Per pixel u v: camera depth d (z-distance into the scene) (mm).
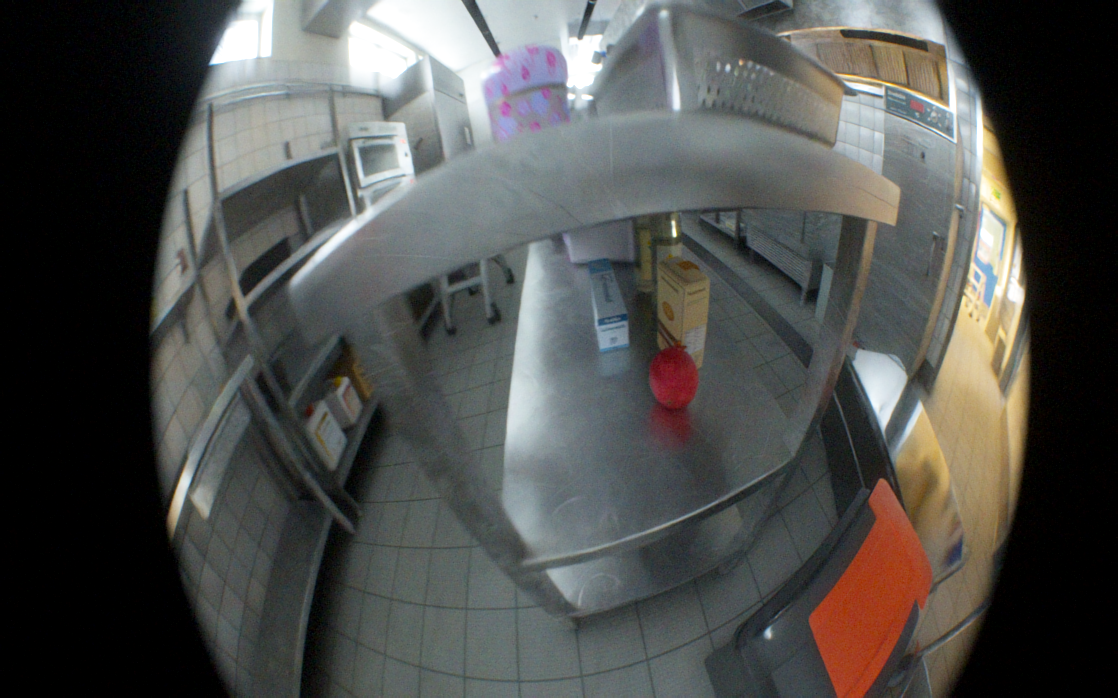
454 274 2949
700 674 469
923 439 314
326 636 439
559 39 3940
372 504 956
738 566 649
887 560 160
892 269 622
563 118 202
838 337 225
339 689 309
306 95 639
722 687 353
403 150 1567
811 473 759
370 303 106
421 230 98
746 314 1541
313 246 735
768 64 111
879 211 120
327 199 1003
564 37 3949
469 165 90
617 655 559
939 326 506
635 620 621
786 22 1081
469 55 3393
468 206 99
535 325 735
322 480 809
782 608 239
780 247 1589
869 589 156
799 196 115
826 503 657
